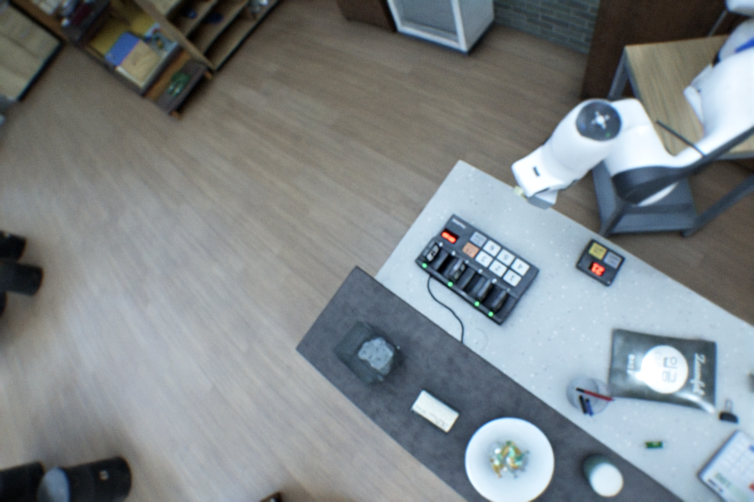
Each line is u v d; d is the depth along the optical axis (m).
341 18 2.815
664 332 0.789
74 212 3.305
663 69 1.023
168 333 2.408
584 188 1.821
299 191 2.389
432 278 1.019
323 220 2.262
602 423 0.777
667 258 1.589
